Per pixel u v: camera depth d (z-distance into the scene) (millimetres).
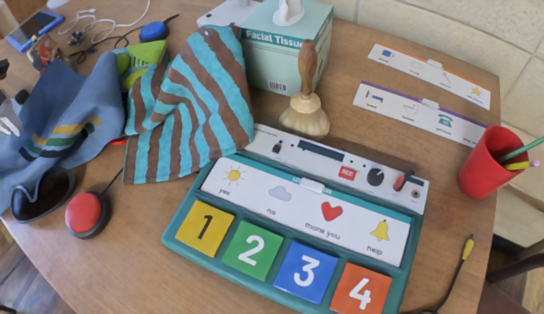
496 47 481
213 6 691
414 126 448
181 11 693
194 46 368
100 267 352
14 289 1009
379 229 327
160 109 425
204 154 405
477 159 328
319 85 507
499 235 940
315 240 325
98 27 705
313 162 383
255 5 629
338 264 313
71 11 809
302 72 357
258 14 427
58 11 835
